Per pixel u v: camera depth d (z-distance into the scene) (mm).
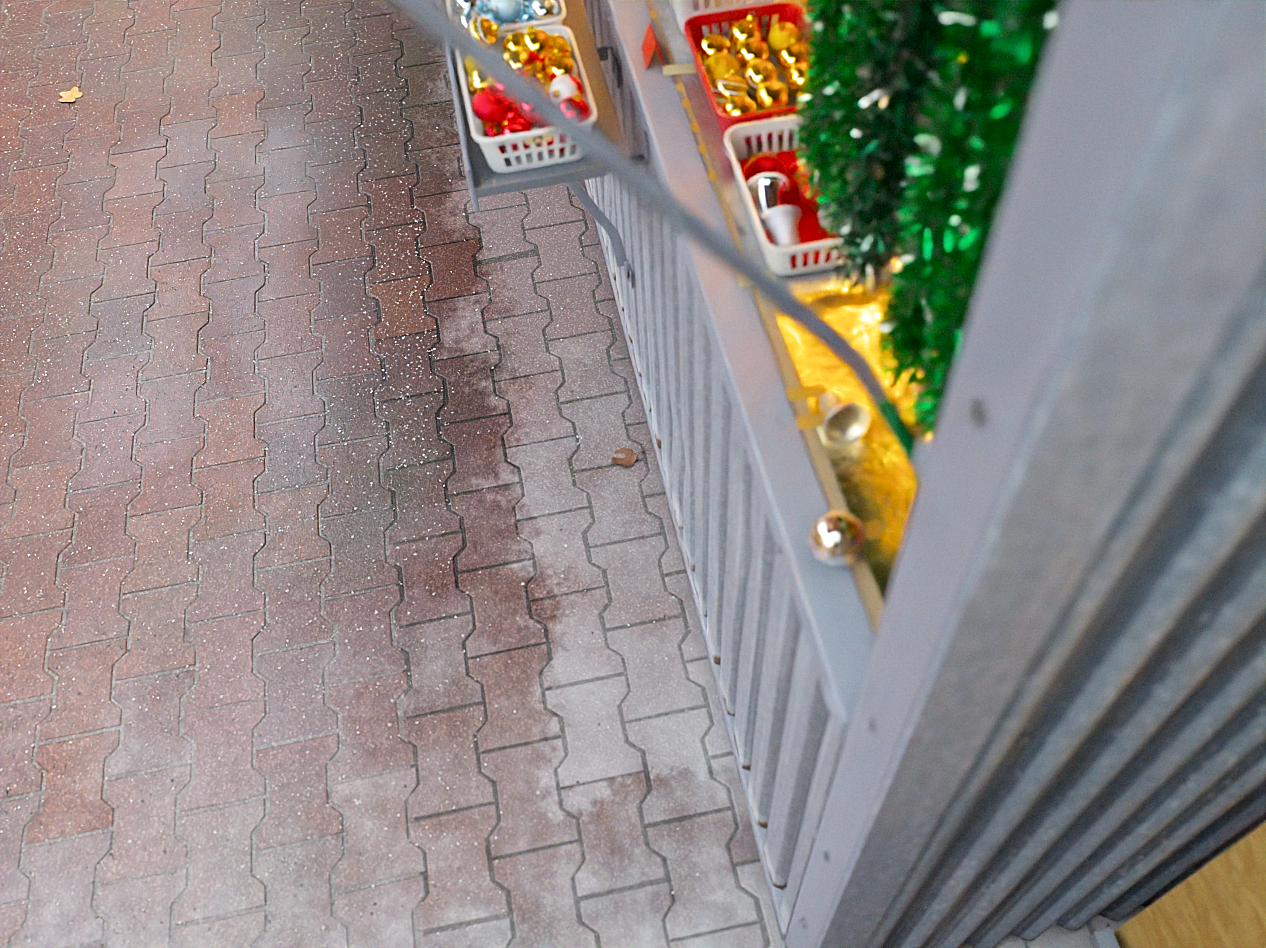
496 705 2100
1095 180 433
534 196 2935
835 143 1169
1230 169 408
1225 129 390
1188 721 1013
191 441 2508
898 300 1023
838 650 1094
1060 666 828
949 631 712
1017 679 800
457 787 2012
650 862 1919
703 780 1999
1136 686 921
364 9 3482
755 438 1250
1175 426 562
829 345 626
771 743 1575
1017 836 1267
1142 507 623
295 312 2729
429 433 2489
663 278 1806
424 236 2864
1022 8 667
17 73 3371
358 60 3326
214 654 2192
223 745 2080
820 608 1122
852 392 1281
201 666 2178
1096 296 454
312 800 2011
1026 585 671
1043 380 510
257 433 2512
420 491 2397
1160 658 876
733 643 1771
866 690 951
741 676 1729
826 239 1400
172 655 2195
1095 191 434
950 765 938
